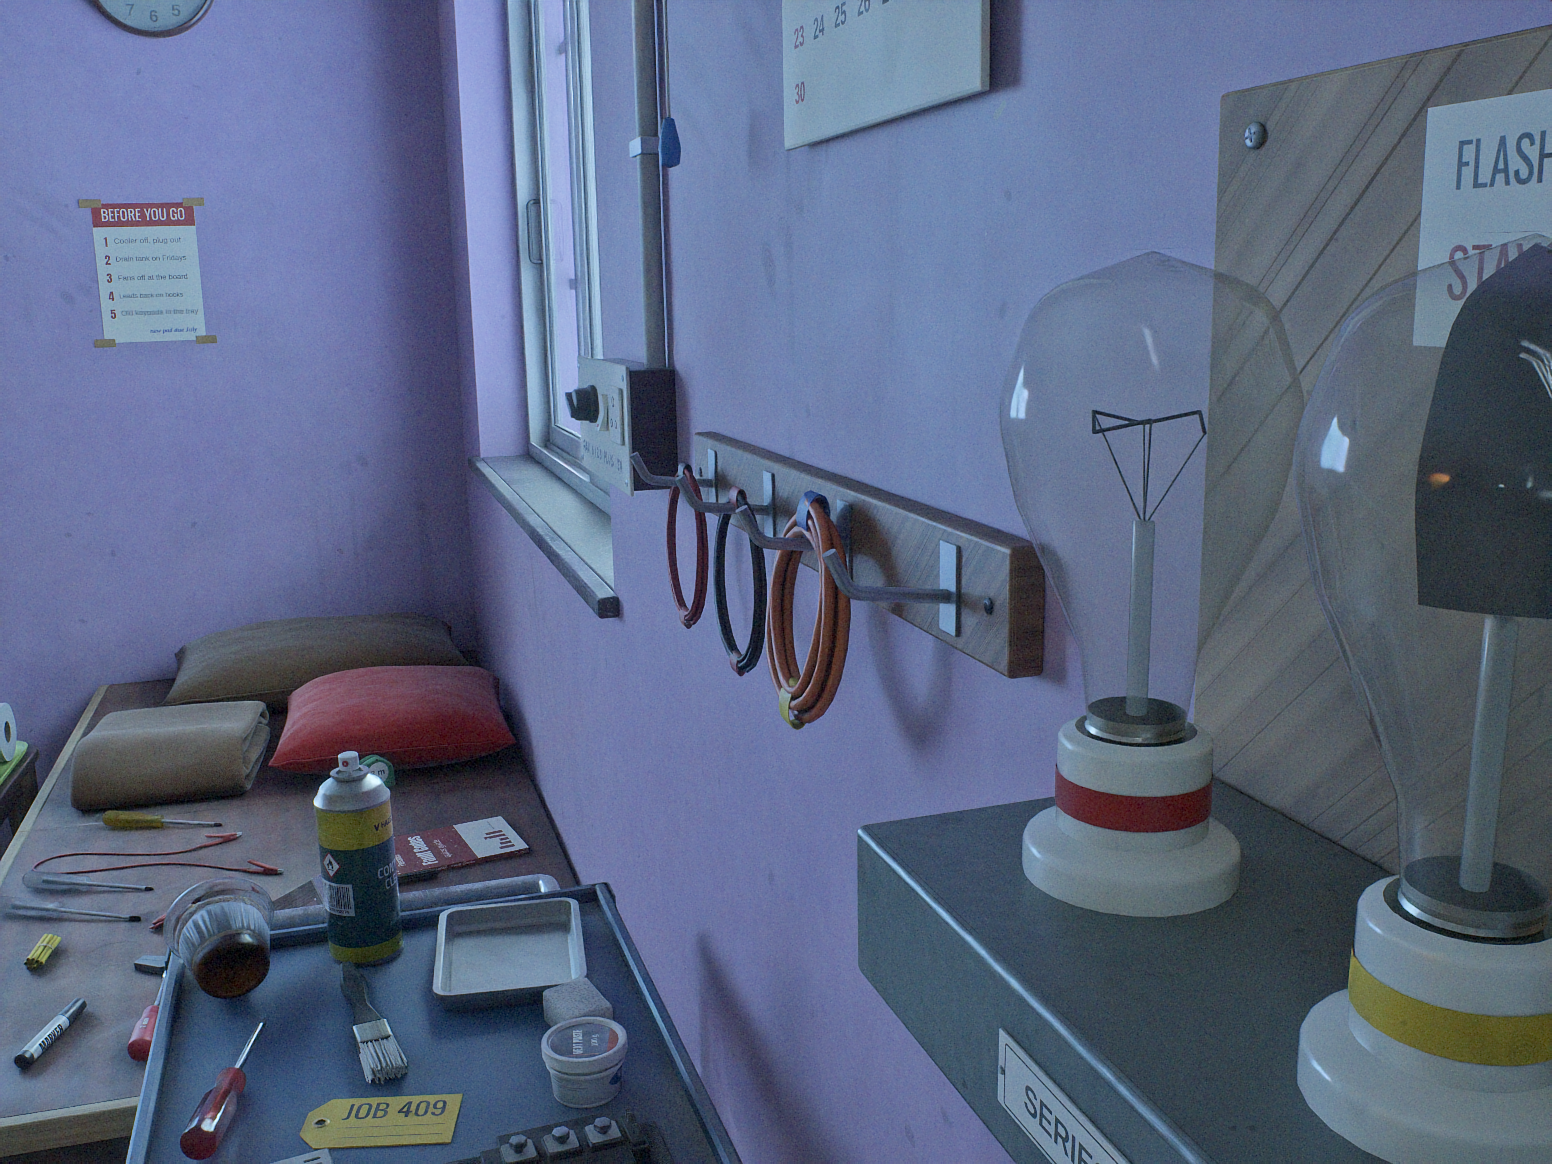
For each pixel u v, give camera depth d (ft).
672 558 3.578
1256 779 1.420
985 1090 1.127
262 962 3.765
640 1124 3.115
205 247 9.690
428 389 10.373
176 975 3.811
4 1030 5.219
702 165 3.497
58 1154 4.746
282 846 6.989
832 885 2.990
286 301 9.933
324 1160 2.938
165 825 7.287
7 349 9.417
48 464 9.645
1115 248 1.718
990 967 1.099
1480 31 1.145
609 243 4.687
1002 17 1.941
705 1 3.349
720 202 3.370
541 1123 3.182
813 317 2.802
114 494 9.823
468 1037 3.560
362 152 9.893
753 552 2.842
